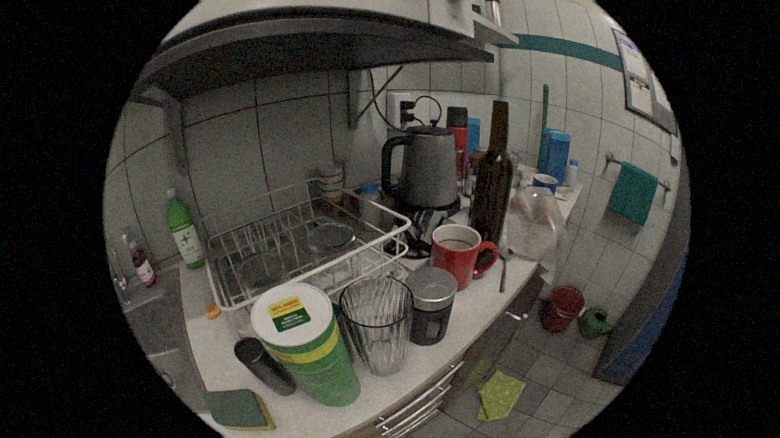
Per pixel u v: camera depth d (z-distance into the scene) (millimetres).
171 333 342
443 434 683
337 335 178
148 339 262
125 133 226
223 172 494
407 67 742
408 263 492
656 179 597
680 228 405
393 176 883
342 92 637
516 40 799
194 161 428
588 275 1099
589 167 960
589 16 519
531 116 1110
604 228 972
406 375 275
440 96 896
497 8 731
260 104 498
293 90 540
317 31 178
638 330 515
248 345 200
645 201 682
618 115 725
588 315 1123
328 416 208
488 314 365
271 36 153
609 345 808
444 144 582
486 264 424
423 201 631
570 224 1135
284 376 221
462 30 296
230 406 157
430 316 283
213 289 235
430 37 266
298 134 600
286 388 220
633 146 713
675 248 427
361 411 221
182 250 403
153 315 301
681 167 420
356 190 664
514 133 1224
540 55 909
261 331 148
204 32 116
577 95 865
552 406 674
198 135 413
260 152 546
